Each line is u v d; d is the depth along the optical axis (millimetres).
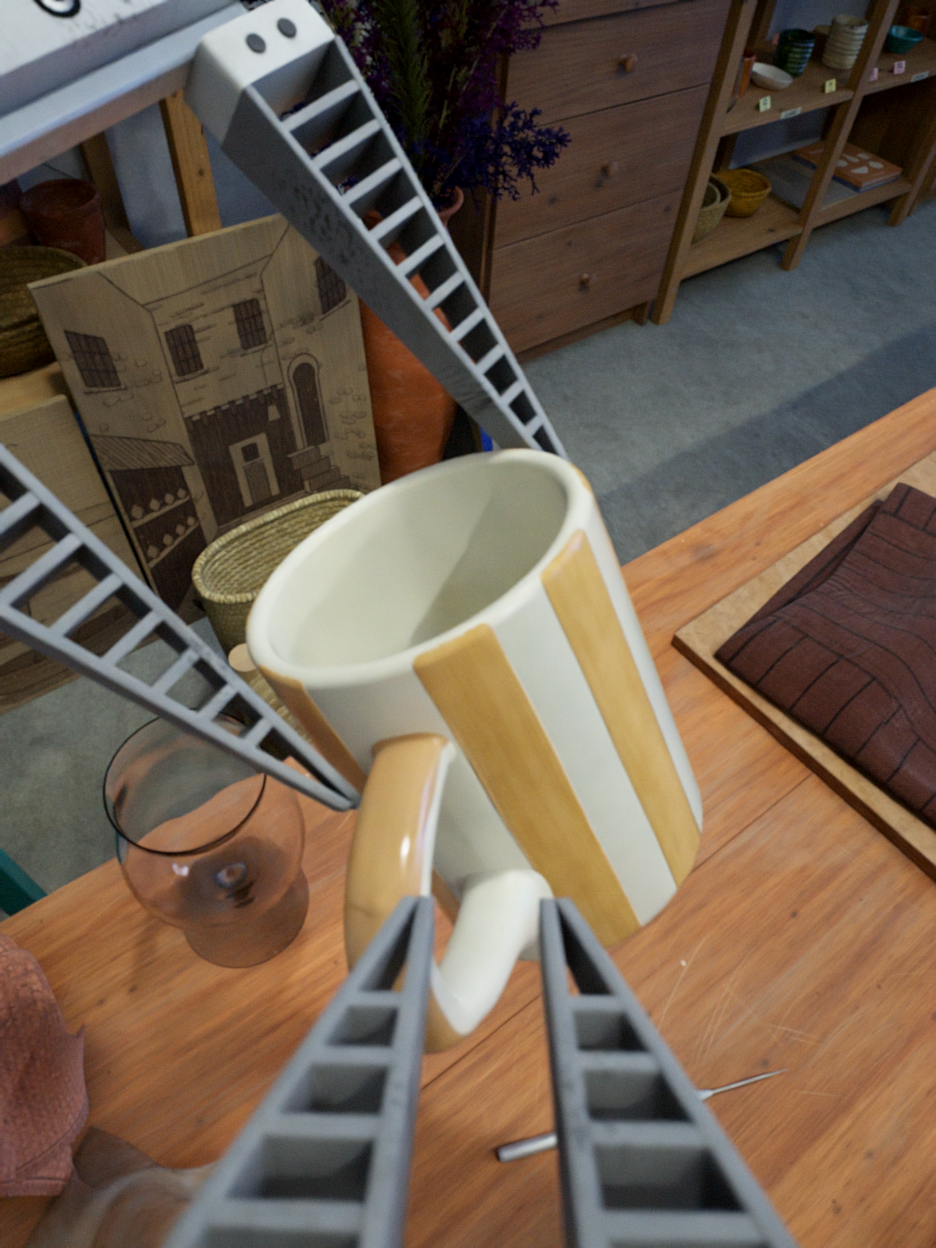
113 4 146
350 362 1424
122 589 142
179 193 1134
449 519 209
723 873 512
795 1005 465
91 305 1116
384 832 137
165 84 165
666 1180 69
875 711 545
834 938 490
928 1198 410
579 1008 87
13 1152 384
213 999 453
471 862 174
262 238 1206
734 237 2298
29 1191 378
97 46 148
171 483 1349
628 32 1539
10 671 1370
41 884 1234
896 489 696
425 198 183
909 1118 432
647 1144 68
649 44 1588
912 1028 460
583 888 179
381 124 180
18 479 132
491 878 173
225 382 1303
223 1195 63
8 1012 424
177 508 1383
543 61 1472
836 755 552
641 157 1782
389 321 187
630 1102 78
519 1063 440
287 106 188
